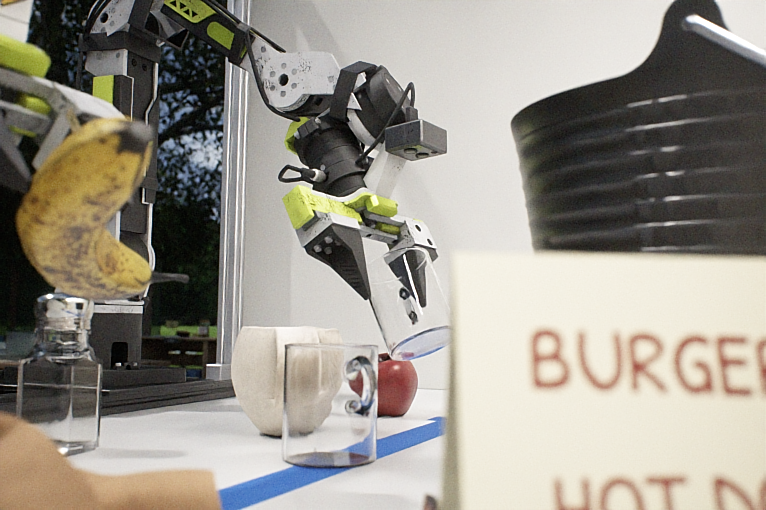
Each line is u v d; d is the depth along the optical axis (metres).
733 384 0.219
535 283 0.225
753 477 0.211
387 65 1.310
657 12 1.174
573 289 0.225
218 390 1.042
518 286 0.224
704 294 0.228
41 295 0.607
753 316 0.227
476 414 0.211
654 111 0.422
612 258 0.229
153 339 5.636
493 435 0.210
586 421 0.213
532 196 0.522
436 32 1.286
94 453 0.610
